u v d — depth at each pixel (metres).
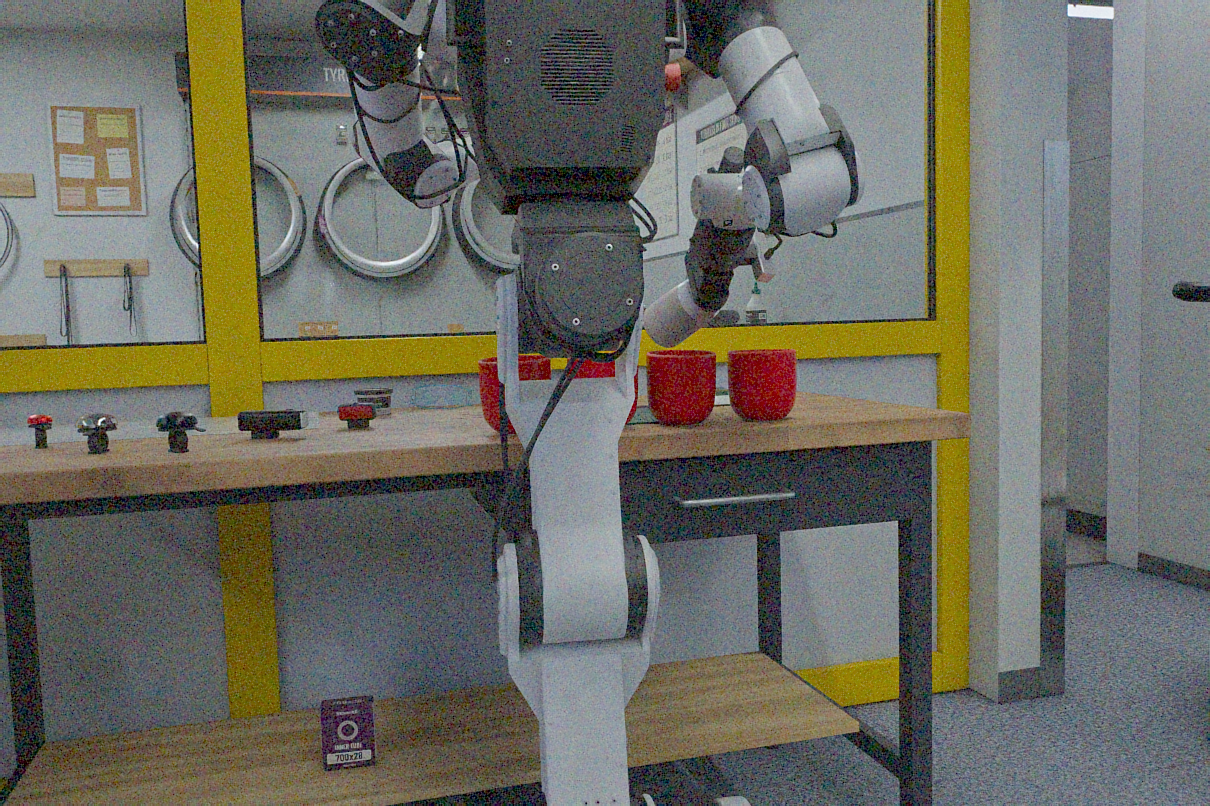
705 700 1.970
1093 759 2.151
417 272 5.993
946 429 1.595
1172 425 3.496
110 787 1.667
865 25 2.890
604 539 1.237
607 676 1.285
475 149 1.260
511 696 2.021
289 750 1.793
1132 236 3.624
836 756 2.202
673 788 1.552
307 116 5.759
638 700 1.980
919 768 1.685
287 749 1.797
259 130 5.693
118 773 1.719
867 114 2.904
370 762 1.716
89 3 4.981
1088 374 4.178
